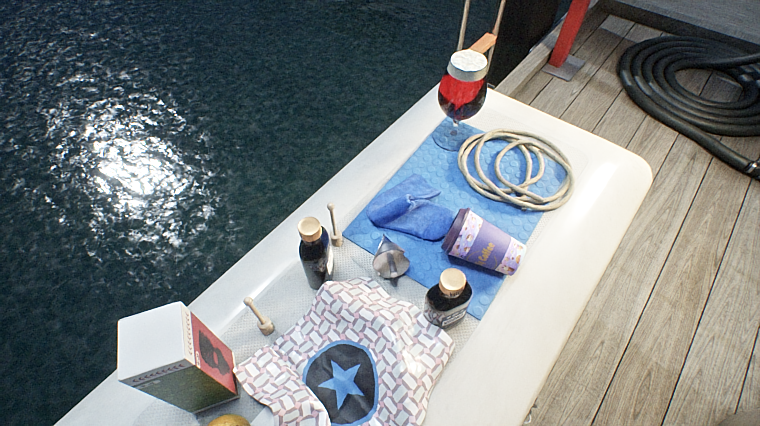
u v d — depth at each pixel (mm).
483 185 740
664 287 1302
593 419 1095
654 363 1167
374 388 531
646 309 1260
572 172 747
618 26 2174
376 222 688
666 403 1105
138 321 416
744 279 1313
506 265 608
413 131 849
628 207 781
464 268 653
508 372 581
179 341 402
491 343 591
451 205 726
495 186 727
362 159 837
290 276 653
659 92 1794
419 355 543
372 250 675
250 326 606
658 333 1216
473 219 616
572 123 1747
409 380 515
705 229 1426
